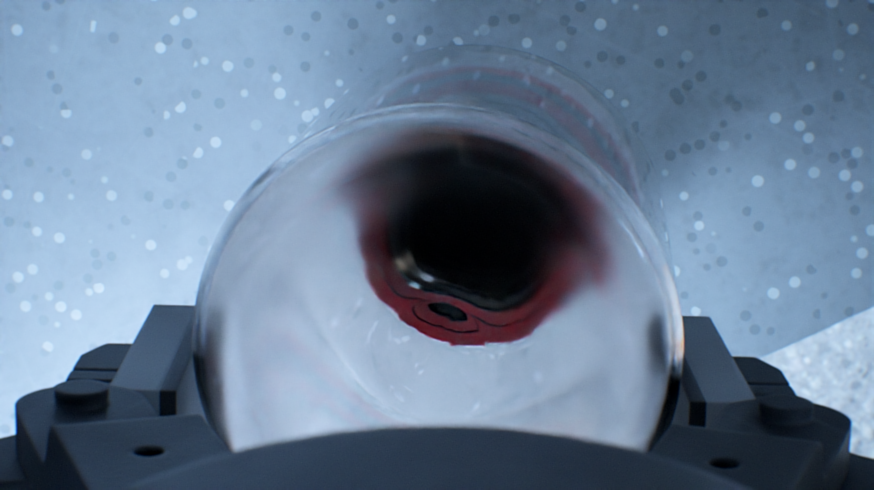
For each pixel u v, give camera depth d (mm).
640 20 289
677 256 296
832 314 295
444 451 91
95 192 302
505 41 291
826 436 177
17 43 298
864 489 178
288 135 297
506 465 89
